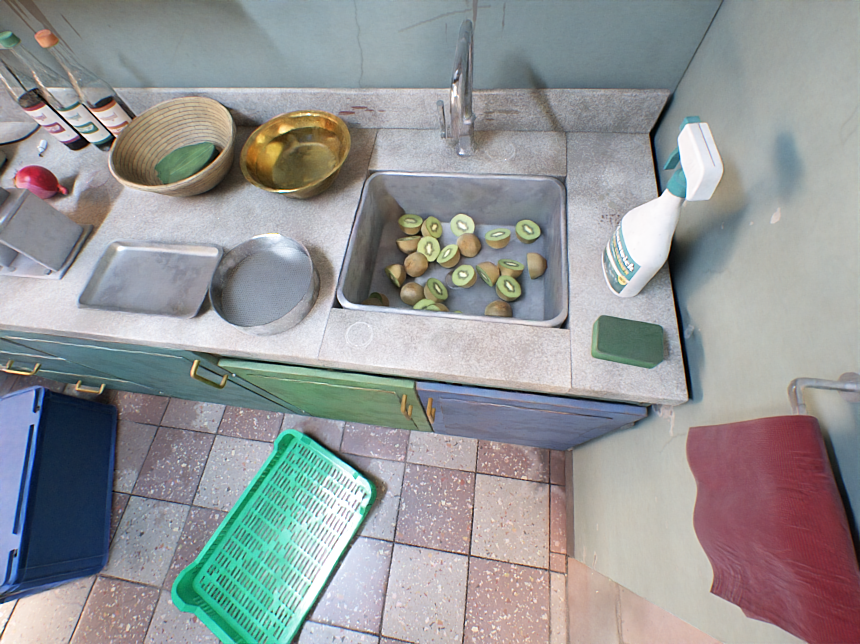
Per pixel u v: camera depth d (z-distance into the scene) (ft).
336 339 2.209
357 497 4.364
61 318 2.459
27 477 3.811
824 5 1.384
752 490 1.219
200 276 2.490
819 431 1.080
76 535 4.135
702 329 1.950
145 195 2.865
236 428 4.880
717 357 1.811
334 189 2.708
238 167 2.898
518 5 2.174
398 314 2.239
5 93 3.138
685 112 2.319
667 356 1.986
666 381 1.933
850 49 1.265
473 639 3.756
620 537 2.704
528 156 2.664
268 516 4.369
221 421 4.940
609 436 3.079
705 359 1.903
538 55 2.401
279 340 2.241
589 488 3.449
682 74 2.381
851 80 1.252
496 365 2.053
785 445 1.120
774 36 1.623
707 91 2.099
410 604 3.924
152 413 5.075
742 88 1.802
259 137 2.719
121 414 5.112
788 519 1.065
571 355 2.040
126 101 3.036
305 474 4.525
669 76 2.402
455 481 4.373
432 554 4.092
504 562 4.006
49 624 4.156
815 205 1.347
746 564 1.205
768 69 1.640
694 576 1.837
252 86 2.887
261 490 4.496
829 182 1.299
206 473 4.677
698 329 1.985
